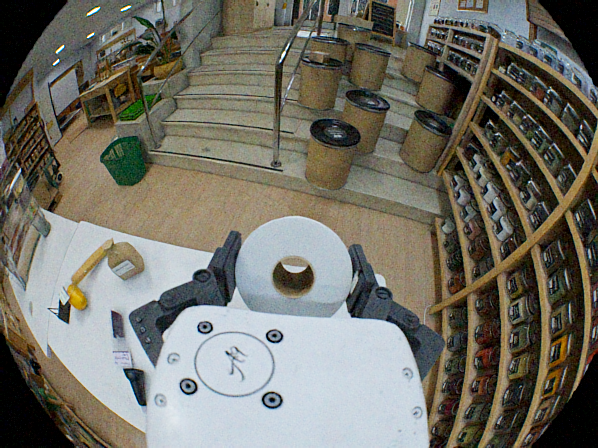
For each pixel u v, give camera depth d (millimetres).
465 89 1567
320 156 1408
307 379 56
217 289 97
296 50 1927
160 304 90
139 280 471
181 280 495
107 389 246
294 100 1773
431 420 684
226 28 1984
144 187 1740
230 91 1867
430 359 78
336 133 1396
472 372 659
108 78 2105
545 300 370
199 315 75
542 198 648
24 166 1024
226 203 1708
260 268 130
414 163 1589
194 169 1891
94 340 323
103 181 1751
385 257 1545
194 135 1923
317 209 1752
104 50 3278
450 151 1438
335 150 1333
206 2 1391
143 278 477
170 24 3217
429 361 77
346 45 1491
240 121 1821
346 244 1585
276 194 1807
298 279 167
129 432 468
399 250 1590
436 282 1440
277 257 130
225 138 1899
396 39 3152
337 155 1364
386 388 54
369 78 1615
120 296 430
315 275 129
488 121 1148
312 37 1462
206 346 62
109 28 2514
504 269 697
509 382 384
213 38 1914
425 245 1637
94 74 4072
